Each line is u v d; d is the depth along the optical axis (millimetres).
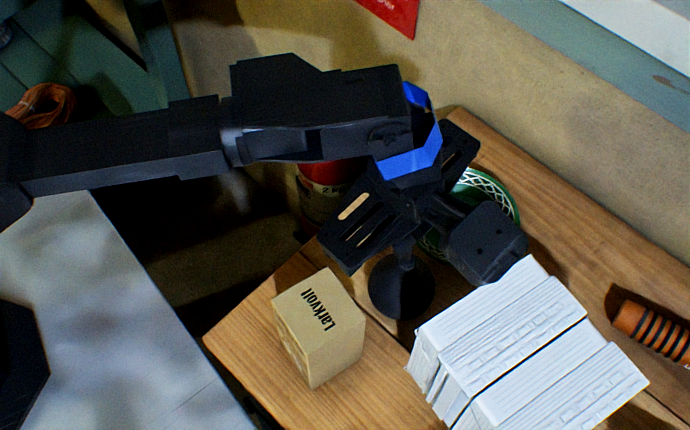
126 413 727
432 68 842
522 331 528
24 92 1542
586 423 492
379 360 676
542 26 641
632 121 662
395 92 421
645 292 716
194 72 1483
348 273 513
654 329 658
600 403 500
